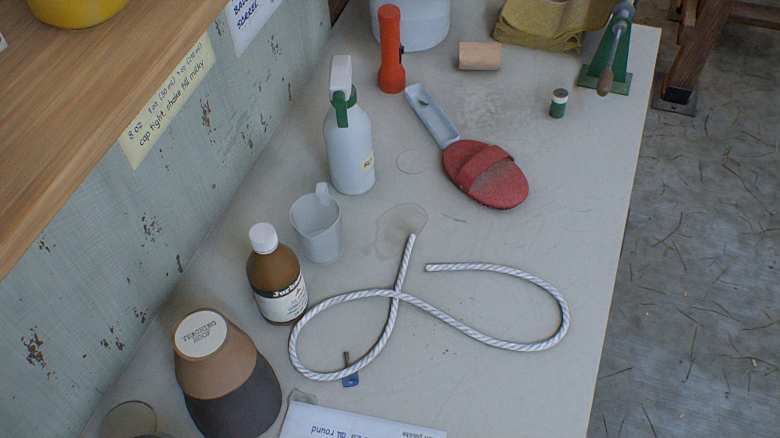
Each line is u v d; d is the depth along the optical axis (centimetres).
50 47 48.4
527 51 127.6
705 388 180.2
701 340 188.7
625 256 206.3
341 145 98.9
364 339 92.5
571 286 96.4
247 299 96.9
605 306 94.3
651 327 191.6
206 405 80.8
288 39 113.8
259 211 106.6
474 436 83.9
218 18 91.8
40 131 43.3
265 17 104.2
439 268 98.0
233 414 81.8
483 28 132.2
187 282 99.0
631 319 193.3
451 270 98.7
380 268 99.3
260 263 84.2
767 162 226.9
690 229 211.5
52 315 74.9
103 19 49.4
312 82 124.4
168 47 48.1
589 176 108.6
